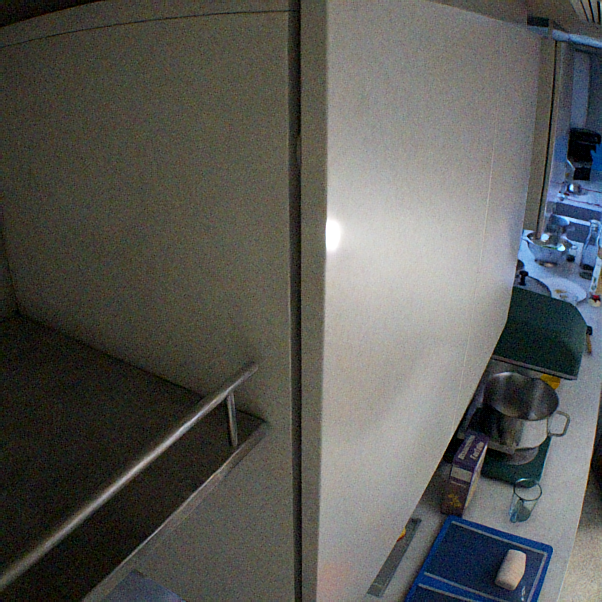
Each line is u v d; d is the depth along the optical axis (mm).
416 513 1367
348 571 508
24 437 342
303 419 354
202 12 270
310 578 429
